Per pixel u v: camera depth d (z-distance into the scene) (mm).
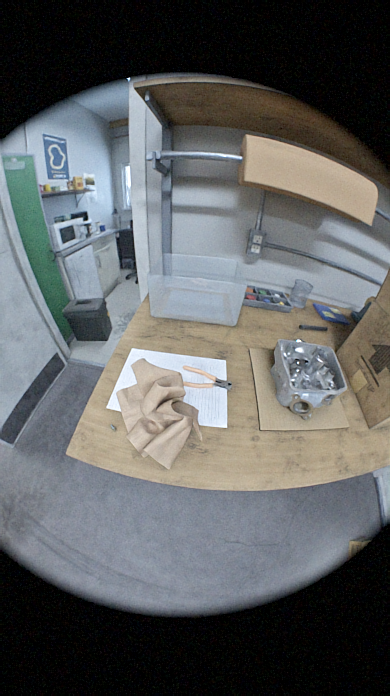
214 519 707
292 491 778
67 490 751
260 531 627
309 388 292
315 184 249
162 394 241
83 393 1277
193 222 587
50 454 895
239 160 291
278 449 260
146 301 596
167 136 331
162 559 531
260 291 648
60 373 1377
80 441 260
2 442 761
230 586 396
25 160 558
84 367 1467
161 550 570
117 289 2556
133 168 440
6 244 648
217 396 343
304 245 557
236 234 594
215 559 529
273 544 554
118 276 2536
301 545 509
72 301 1520
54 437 987
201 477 233
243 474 233
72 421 1098
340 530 502
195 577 452
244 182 318
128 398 315
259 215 508
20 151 647
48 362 1217
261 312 576
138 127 324
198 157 303
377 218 360
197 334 478
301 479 215
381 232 389
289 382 284
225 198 502
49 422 1061
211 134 338
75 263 1479
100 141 1502
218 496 807
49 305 1296
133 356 412
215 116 249
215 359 414
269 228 548
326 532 525
